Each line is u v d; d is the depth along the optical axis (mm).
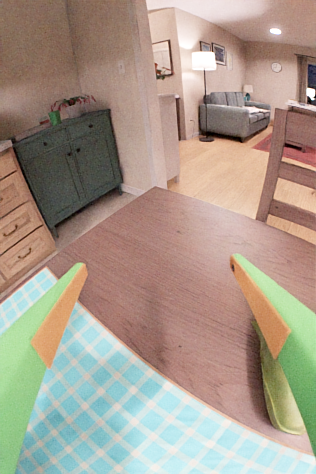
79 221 1789
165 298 279
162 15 1891
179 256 334
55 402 176
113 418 165
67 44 1179
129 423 161
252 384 177
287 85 3594
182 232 377
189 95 2888
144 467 121
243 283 79
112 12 832
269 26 1976
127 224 413
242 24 2200
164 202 459
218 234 363
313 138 379
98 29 996
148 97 1242
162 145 1572
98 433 151
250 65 3846
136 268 325
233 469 106
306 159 2513
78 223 1767
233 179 2086
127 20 848
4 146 850
